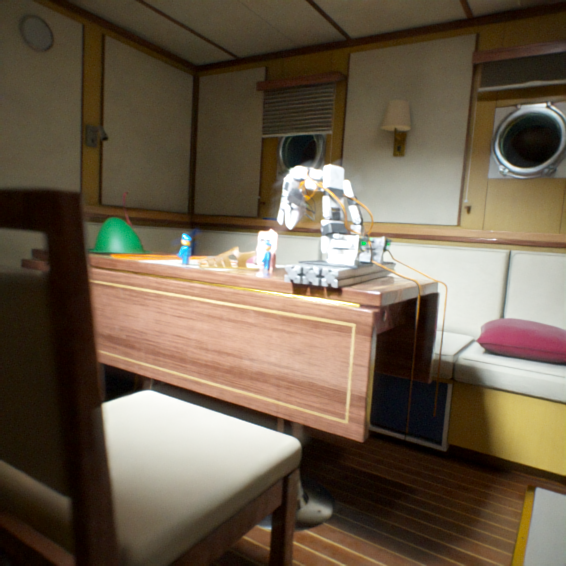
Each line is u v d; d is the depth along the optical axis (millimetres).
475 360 1741
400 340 1517
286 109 2937
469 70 2425
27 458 540
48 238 443
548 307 2046
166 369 1314
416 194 2604
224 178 3301
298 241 2681
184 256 1366
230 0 2396
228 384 1199
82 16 2599
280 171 3072
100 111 2766
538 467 1663
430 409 1852
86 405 472
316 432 2012
